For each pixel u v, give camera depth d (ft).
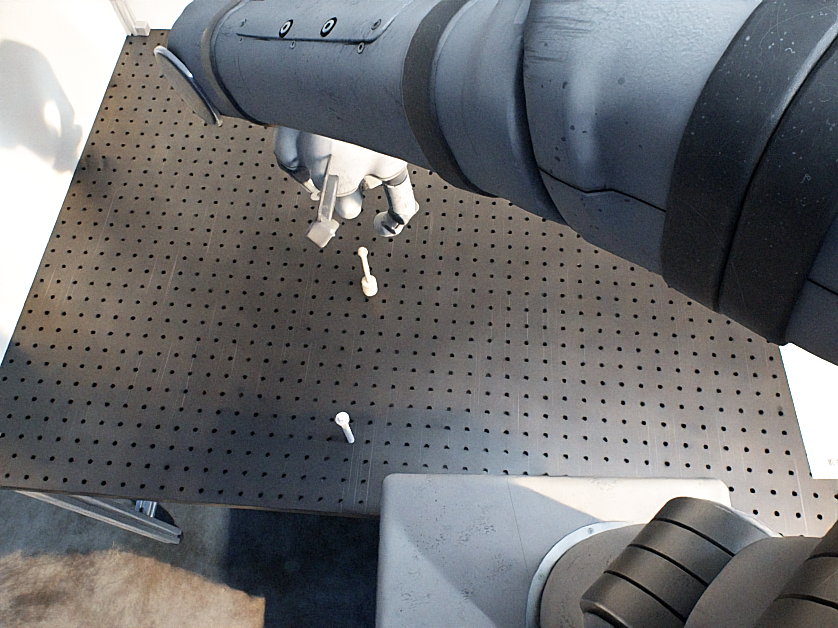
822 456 2.686
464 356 2.916
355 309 3.031
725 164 0.409
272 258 3.162
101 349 2.970
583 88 0.460
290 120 0.976
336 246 3.184
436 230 3.211
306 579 4.697
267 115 1.039
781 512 2.593
